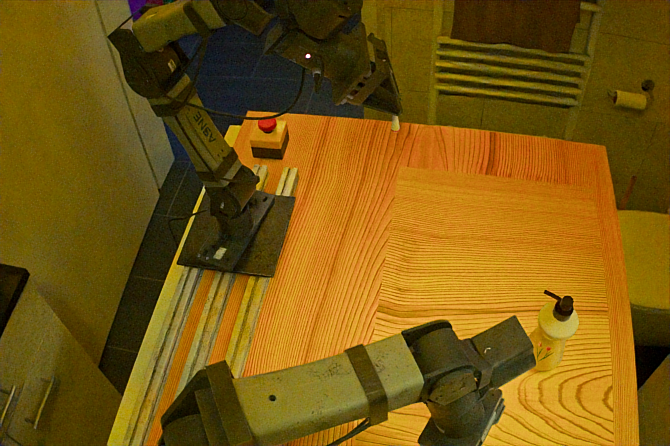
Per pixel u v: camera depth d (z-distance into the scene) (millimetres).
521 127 1875
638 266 1539
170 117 904
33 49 1437
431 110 1818
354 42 736
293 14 676
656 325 1544
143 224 2292
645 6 1431
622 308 1008
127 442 870
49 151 1584
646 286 1496
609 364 937
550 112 1802
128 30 789
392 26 1681
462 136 1314
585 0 1472
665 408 999
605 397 899
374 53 739
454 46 1692
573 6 1407
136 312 2087
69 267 1739
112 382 1907
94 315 1912
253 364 989
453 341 561
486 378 593
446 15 1616
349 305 1054
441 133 1323
